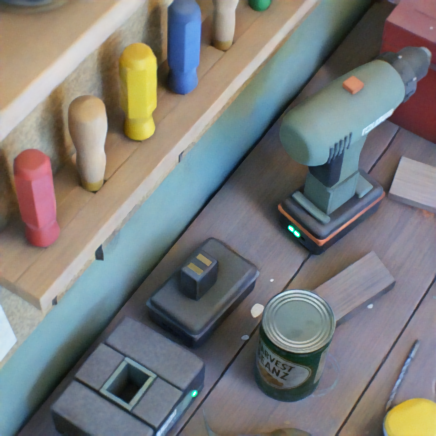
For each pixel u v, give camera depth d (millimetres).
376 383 1078
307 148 994
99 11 531
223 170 1218
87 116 725
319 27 1276
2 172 732
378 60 1053
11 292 761
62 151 799
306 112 996
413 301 1139
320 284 1147
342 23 1356
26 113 508
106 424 971
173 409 992
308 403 1061
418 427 997
